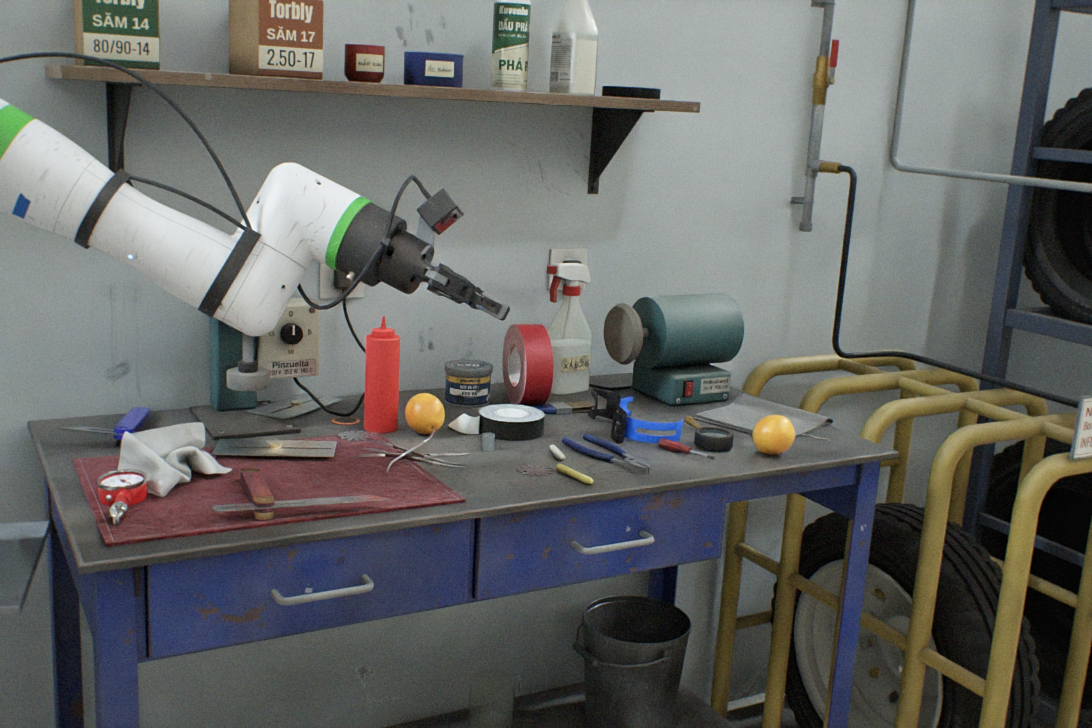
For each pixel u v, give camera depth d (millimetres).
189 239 1440
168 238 1432
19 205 1390
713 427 1912
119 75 1613
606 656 2216
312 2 1746
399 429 1891
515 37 1966
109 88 1791
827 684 2506
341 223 1465
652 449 1859
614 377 2329
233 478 1601
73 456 1669
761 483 1818
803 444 1934
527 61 1997
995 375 2625
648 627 2395
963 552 2210
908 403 2193
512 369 2105
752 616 2640
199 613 1396
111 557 1327
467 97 1875
